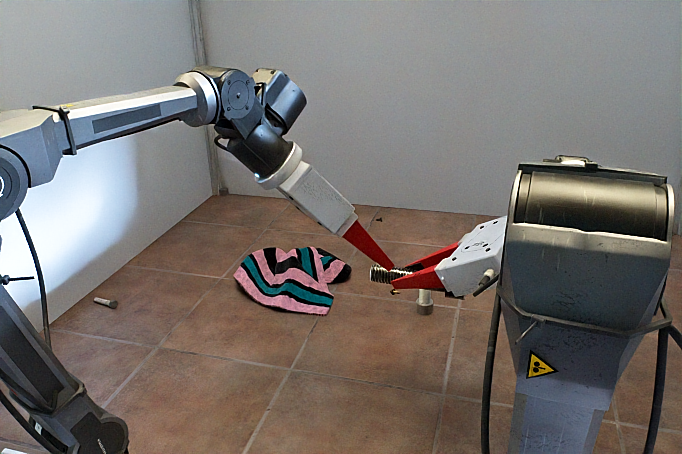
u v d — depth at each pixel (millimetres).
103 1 1076
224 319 1021
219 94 600
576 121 1250
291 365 900
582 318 302
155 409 818
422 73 1298
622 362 307
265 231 1347
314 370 888
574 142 1270
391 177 1423
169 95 558
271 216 1425
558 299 305
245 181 1542
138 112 531
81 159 1060
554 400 324
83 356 934
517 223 315
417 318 1008
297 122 1430
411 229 1336
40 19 935
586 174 339
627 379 848
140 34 1195
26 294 961
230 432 775
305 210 710
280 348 940
